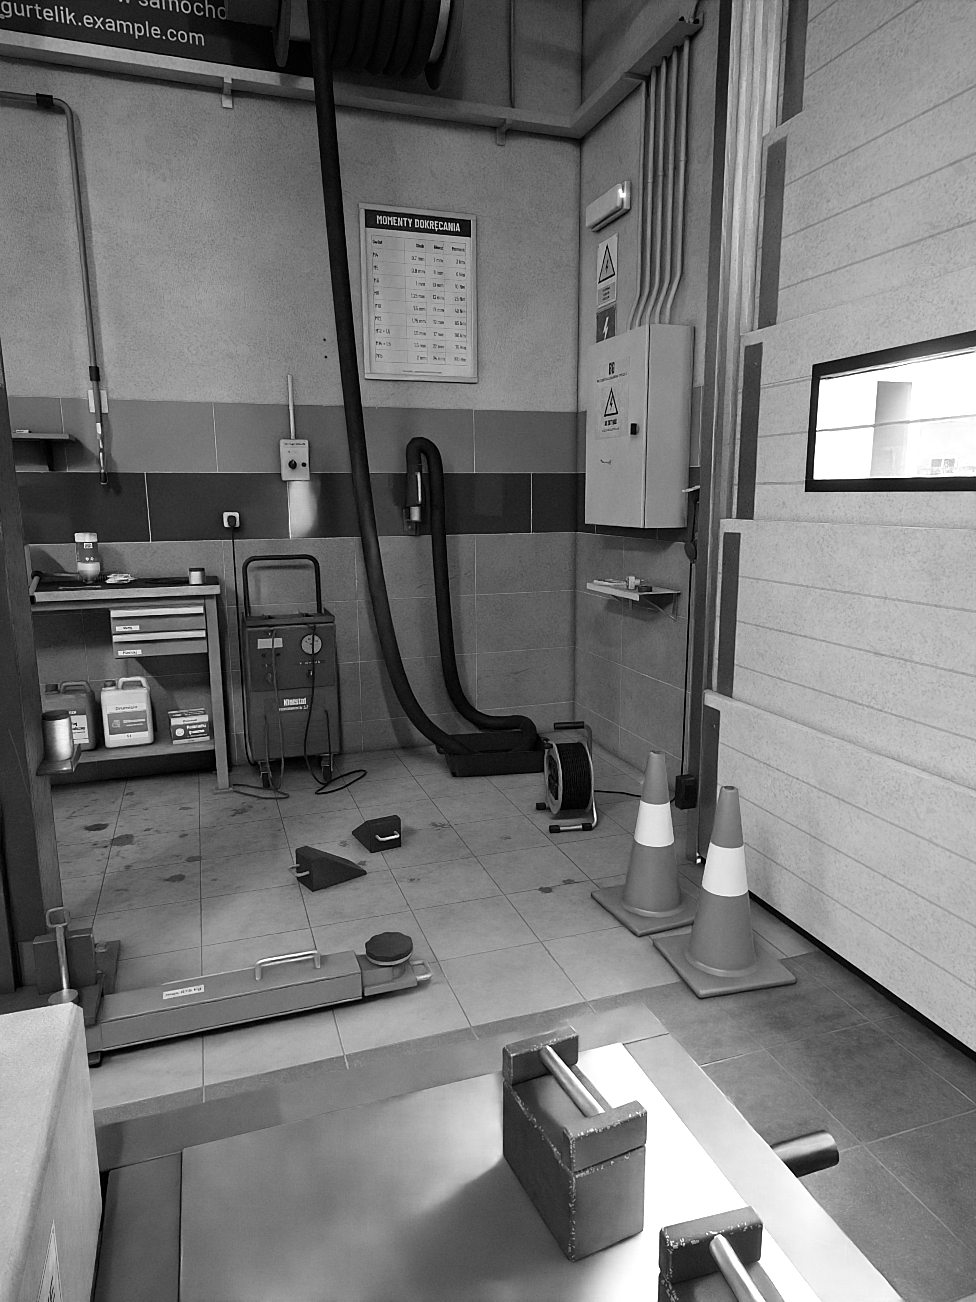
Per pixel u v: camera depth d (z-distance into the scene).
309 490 3.903
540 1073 1.218
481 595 4.267
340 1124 1.312
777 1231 1.128
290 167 3.649
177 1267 1.082
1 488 1.839
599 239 3.928
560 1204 1.081
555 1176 1.087
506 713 4.427
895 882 2.074
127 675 3.785
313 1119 1.323
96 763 3.807
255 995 2.000
